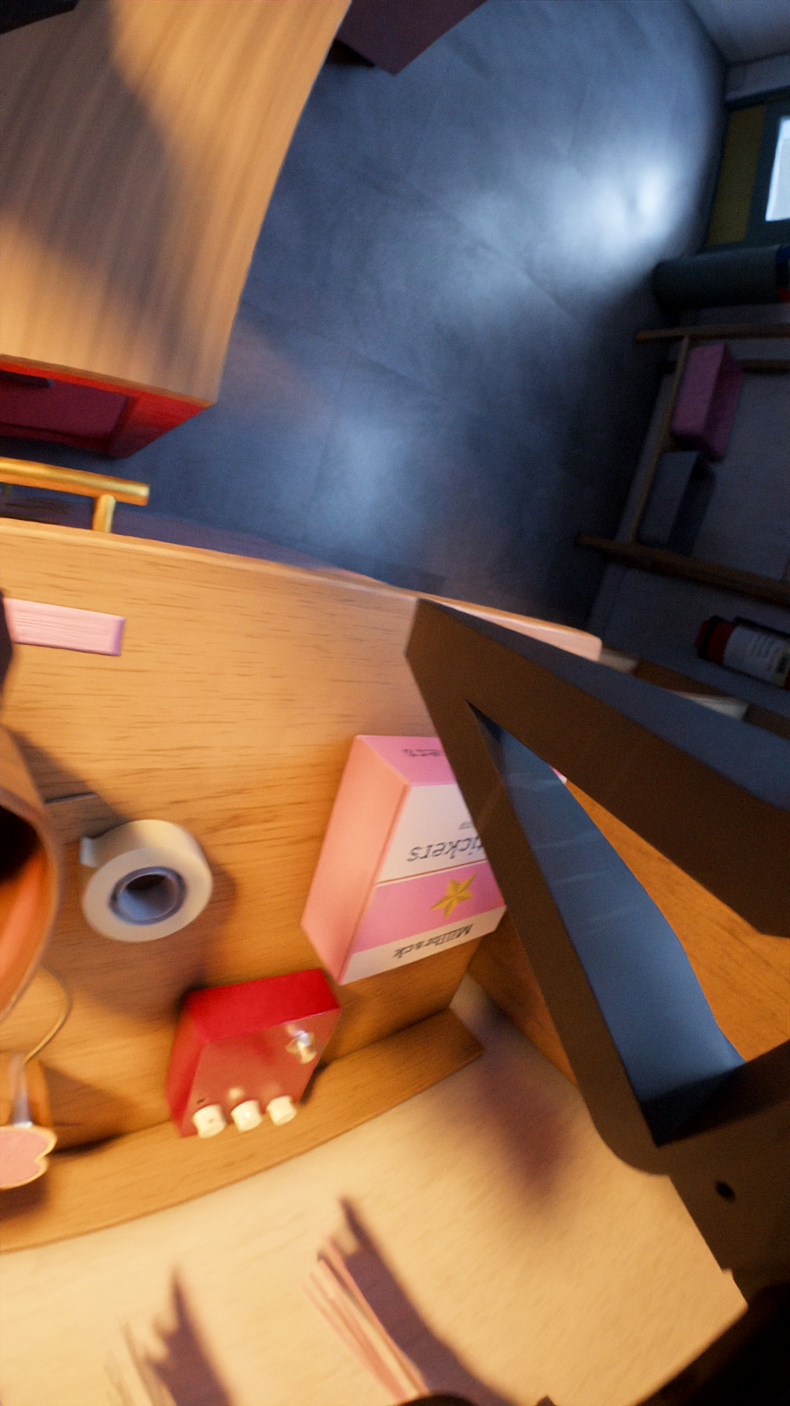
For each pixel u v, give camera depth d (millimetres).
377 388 1033
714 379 1252
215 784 203
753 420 1368
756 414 1357
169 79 132
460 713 65
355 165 758
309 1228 240
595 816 401
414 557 1293
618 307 1345
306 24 143
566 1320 197
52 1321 128
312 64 159
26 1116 157
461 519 1334
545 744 51
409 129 766
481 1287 219
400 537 1241
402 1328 186
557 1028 51
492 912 303
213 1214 231
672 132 1130
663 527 1420
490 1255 243
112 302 178
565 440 1447
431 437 1170
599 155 1040
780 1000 268
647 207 1227
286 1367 149
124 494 216
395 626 228
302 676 209
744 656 1297
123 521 511
